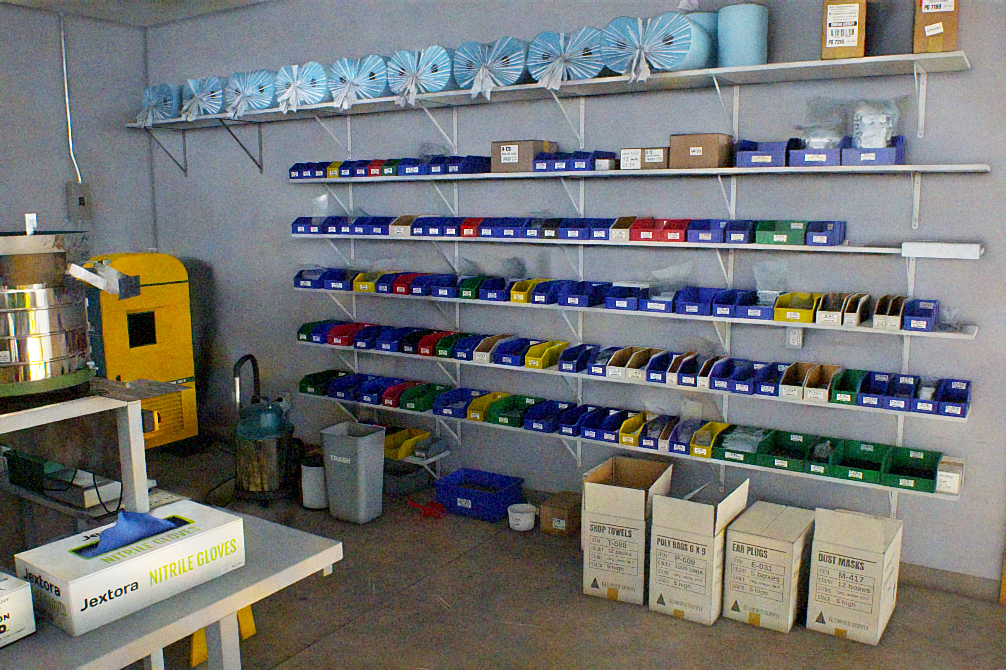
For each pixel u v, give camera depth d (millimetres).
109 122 5990
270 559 1127
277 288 5764
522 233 4319
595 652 3272
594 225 4132
